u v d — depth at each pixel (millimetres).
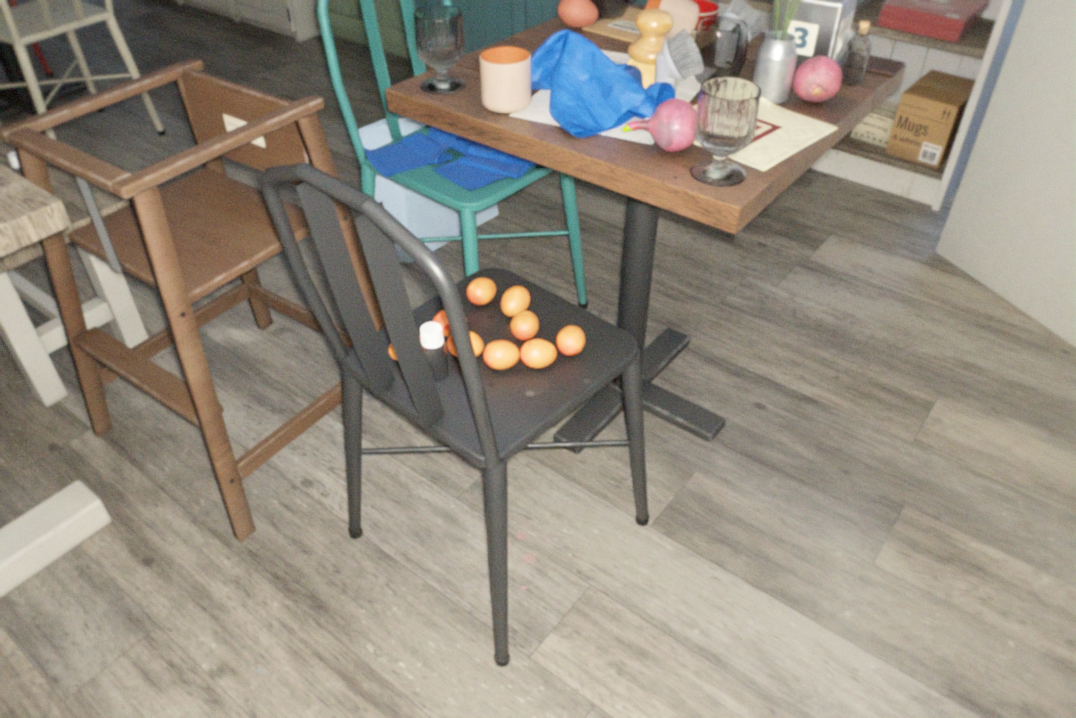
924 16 2263
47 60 3596
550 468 1693
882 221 2457
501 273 1445
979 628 1396
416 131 1904
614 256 2313
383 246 925
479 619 1421
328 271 1026
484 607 1439
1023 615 1415
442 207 2299
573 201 1911
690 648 1375
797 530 1565
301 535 1563
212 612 1432
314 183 912
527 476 1677
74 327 1587
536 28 1578
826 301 2141
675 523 1580
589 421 1749
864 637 1387
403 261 2291
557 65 1263
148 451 1736
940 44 2259
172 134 2969
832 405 1834
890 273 2241
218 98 1500
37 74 3464
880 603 1438
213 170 1698
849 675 1333
